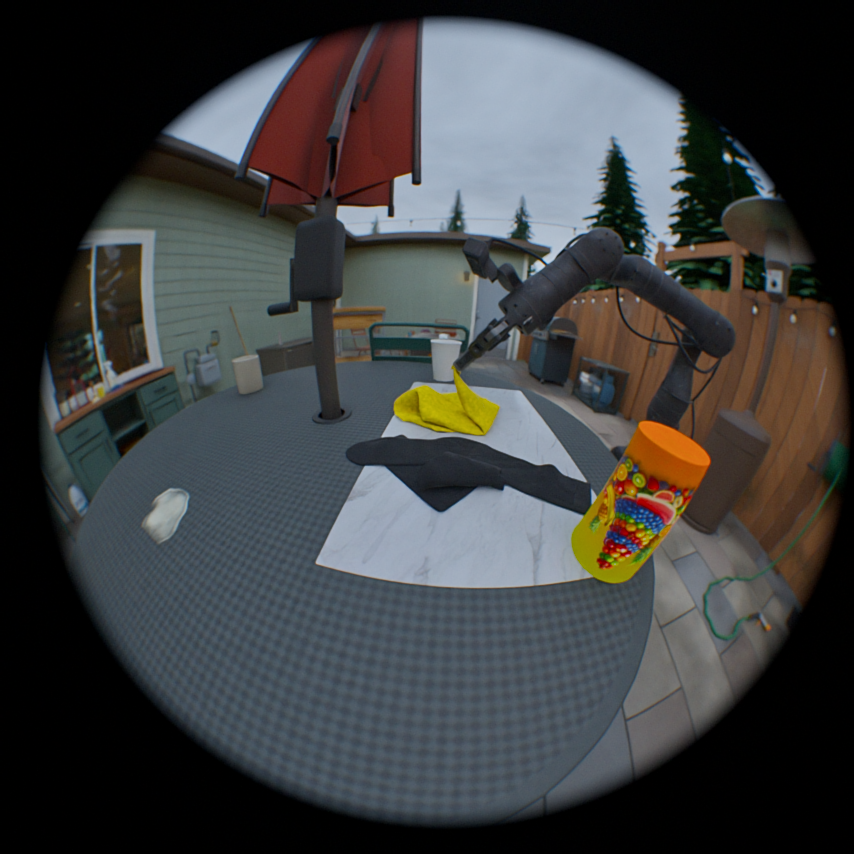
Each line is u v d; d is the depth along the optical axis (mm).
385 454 288
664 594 542
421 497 226
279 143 105
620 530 125
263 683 50
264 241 2033
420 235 3896
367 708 58
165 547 95
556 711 53
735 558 503
